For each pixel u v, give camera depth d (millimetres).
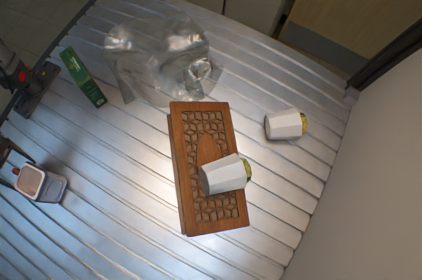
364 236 341
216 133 579
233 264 572
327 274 383
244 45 678
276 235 573
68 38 695
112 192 609
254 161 614
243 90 648
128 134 628
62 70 670
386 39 1154
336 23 1233
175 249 570
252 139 624
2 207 589
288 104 647
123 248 576
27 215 585
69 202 593
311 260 466
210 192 490
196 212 522
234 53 672
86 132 642
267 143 619
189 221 510
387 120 422
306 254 502
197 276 556
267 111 649
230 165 490
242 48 681
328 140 619
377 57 503
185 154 541
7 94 1572
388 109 433
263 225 579
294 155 612
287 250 565
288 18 1387
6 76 492
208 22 696
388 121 417
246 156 614
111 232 578
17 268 565
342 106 649
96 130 630
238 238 573
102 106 643
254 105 639
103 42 687
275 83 653
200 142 558
